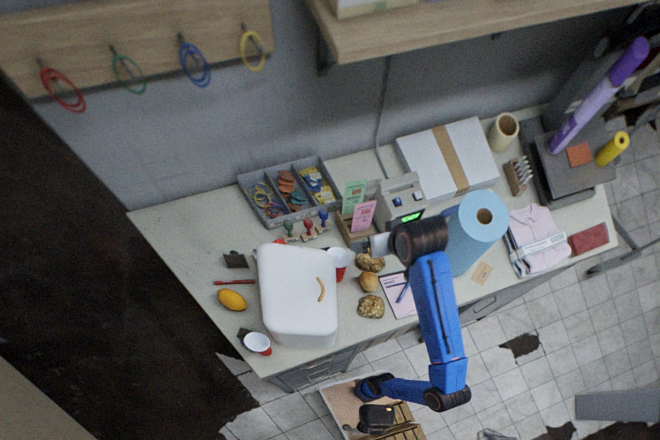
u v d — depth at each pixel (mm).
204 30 431
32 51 387
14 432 1056
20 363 1356
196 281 741
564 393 2237
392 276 857
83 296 1358
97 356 1425
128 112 499
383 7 424
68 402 1438
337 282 827
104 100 472
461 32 466
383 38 436
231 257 715
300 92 575
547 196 908
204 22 423
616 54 674
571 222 974
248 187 720
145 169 601
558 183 856
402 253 472
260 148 654
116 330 1420
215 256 739
